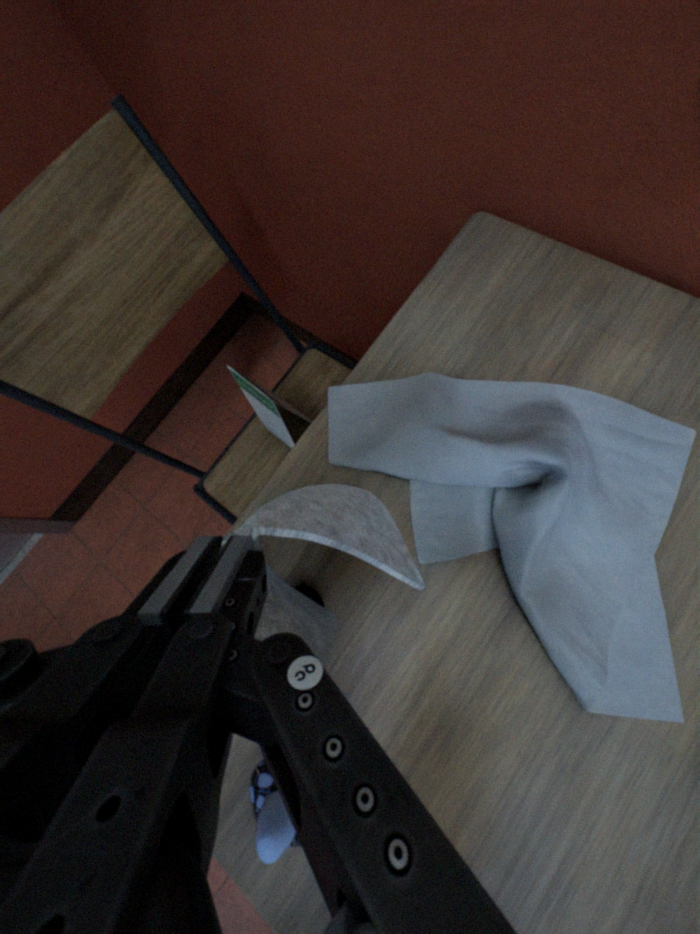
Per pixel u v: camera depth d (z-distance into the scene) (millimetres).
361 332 892
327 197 550
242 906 866
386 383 339
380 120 391
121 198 403
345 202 534
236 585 90
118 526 1172
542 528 239
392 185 454
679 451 286
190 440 1214
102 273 425
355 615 292
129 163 391
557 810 242
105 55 597
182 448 1210
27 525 1049
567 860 235
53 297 402
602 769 244
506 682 265
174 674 60
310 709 55
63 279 402
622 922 224
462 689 268
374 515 238
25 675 61
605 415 301
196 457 1194
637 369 308
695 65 229
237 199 722
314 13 342
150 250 448
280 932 248
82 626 1104
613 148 289
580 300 332
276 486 331
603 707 251
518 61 280
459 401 315
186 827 50
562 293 337
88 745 65
